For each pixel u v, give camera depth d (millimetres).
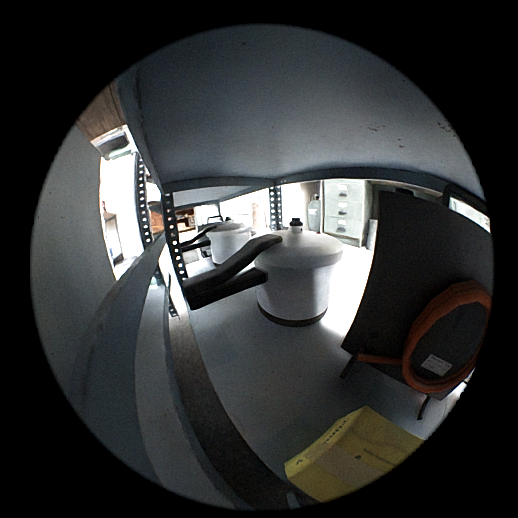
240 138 158
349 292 586
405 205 78
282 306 281
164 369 157
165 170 205
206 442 113
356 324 168
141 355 167
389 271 115
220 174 358
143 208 324
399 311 107
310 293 257
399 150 85
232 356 240
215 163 256
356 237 1192
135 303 89
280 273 253
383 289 125
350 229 1226
